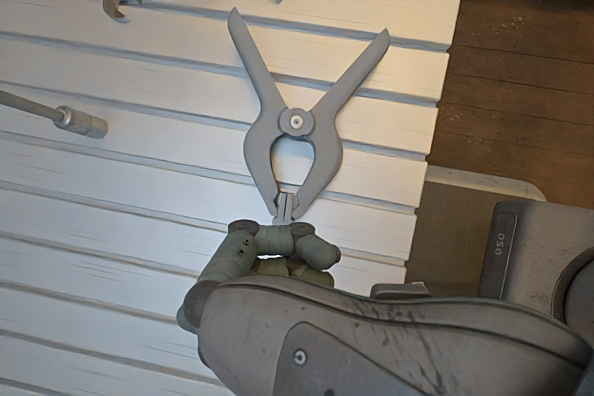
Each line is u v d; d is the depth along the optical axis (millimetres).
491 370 52
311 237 126
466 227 825
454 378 53
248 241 118
